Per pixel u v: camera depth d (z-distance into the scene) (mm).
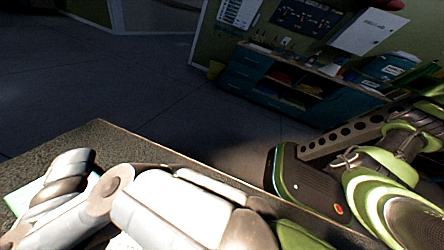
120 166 51
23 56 1198
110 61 1550
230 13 1511
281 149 959
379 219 136
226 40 1740
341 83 1211
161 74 1655
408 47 1260
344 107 1351
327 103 1380
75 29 1954
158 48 2324
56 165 71
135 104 1135
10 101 845
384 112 616
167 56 2160
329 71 1274
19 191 164
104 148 247
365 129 638
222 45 1800
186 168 71
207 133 1114
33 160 204
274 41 1451
